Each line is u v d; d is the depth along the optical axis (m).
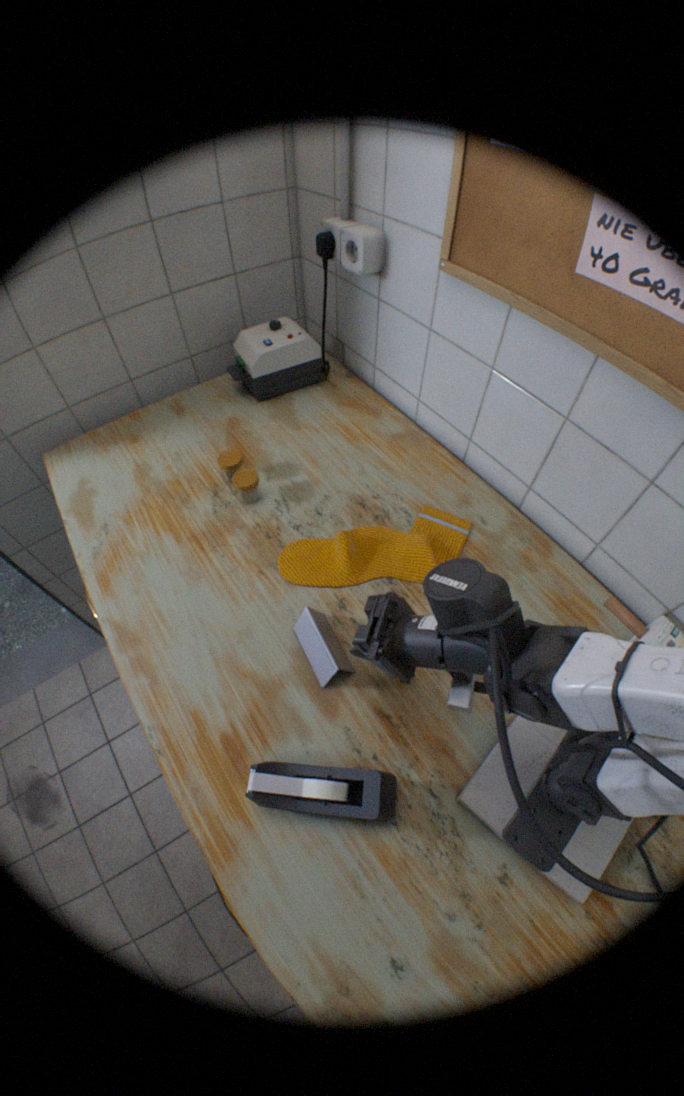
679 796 0.268
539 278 0.462
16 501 0.875
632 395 0.457
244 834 0.458
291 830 0.462
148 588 0.633
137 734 1.301
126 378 0.844
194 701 0.541
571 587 0.639
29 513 0.918
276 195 0.732
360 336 0.854
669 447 0.450
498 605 0.327
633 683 0.245
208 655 0.576
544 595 0.631
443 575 0.358
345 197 0.631
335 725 0.527
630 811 0.320
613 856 0.438
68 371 0.755
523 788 0.471
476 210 0.472
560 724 0.314
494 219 0.460
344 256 0.681
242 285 0.844
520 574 0.651
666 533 0.509
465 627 0.331
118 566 0.654
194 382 0.953
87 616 1.296
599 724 0.281
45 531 0.982
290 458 0.787
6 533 0.912
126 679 0.555
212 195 0.666
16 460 0.810
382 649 0.403
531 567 0.658
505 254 0.479
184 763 0.499
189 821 0.463
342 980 0.377
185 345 0.871
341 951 0.394
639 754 0.257
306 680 0.558
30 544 0.978
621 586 0.619
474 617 0.334
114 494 0.739
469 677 0.453
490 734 0.521
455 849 0.450
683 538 0.490
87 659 1.435
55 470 0.776
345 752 0.510
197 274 0.771
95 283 0.667
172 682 0.555
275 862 0.443
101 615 0.607
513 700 0.333
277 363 0.824
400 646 0.418
